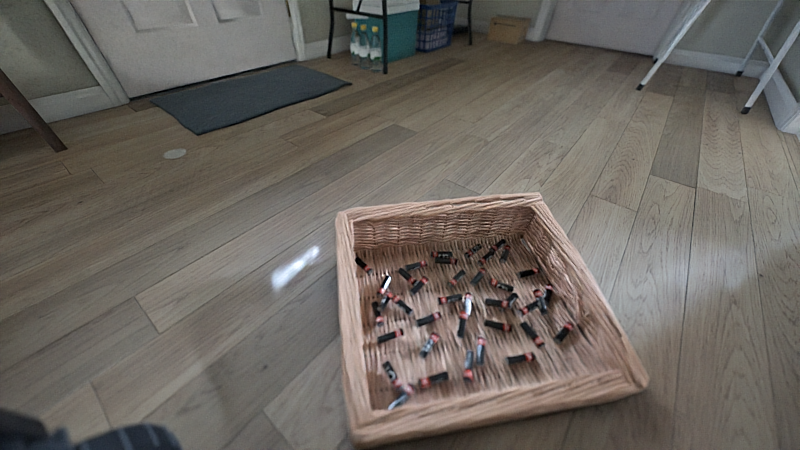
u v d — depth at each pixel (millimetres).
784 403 472
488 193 867
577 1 2178
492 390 466
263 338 531
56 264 642
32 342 517
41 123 924
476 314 565
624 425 445
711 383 492
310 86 1481
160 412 444
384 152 1029
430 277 626
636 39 2089
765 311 596
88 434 423
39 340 519
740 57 1790
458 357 505
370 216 572
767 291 632
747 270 673
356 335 447
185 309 570
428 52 2052
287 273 638
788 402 473
